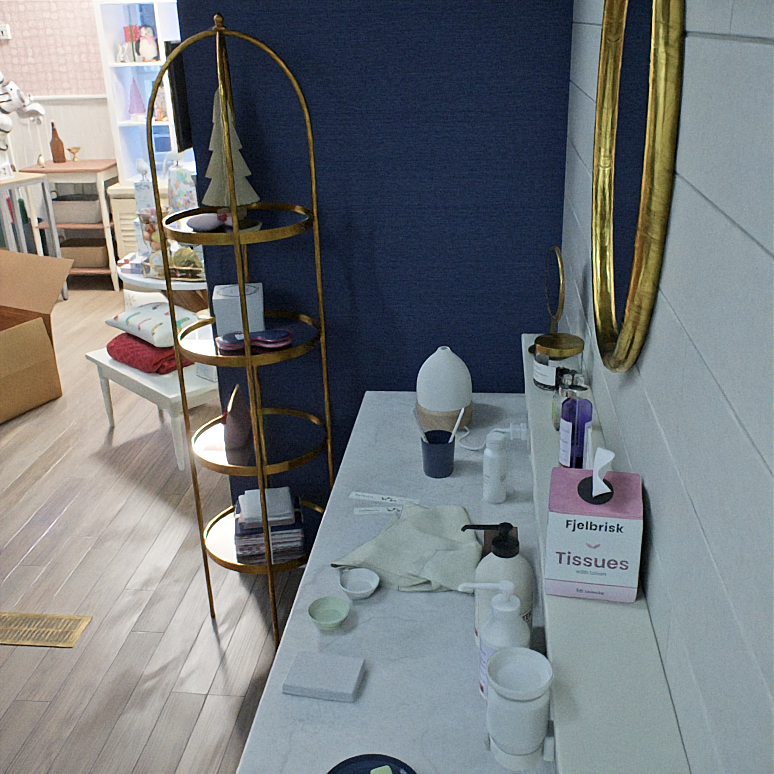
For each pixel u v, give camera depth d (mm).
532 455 1454
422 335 2621
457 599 1342
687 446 880
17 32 5962
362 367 2684
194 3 2323
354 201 2485
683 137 921
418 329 2615
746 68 696
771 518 618
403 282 2563
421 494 1640
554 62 2282
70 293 6160
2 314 4478
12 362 4151
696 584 834
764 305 641
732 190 731
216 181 2314
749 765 660
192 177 2505
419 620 1298
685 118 913
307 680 1162
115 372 3784
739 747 686
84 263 6203
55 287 4351
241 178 2328
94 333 5339
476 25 2268
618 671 971
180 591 2883
